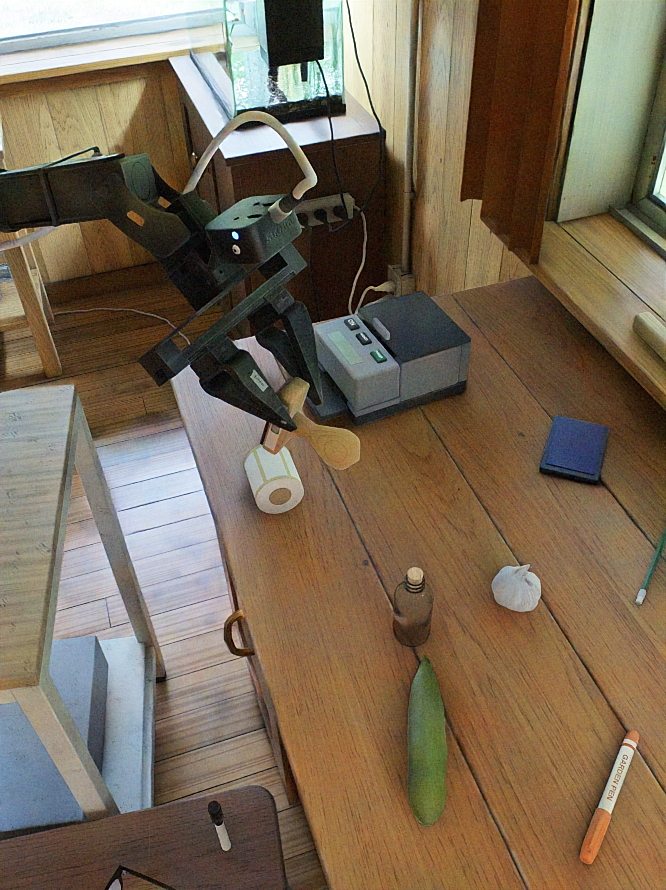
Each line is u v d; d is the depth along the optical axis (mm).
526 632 853
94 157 592
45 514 974
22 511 979
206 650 1706
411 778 708
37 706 853
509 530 953
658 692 799
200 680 1657
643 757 755
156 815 1011
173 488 2045
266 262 641
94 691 1383
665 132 1211
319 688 814
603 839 701
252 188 1817
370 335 1091
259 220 502
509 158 1201
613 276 1184
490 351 1197
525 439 1062
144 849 982
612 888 673
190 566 1867
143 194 583
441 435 1072
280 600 892
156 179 602
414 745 731
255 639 857
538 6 1055
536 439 1061
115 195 560
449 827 713
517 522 961
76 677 1385
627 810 718
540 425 1080
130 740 1408
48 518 969
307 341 622
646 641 840
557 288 1177
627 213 1317
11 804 1232
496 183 1280
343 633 859
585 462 1012
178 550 1902
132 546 1915
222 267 569
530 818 716
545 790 733
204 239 565
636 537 939
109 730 1423
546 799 728
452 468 1028
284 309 615
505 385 1141
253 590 902
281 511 981
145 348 2468
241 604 892
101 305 2642
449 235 1710
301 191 482
